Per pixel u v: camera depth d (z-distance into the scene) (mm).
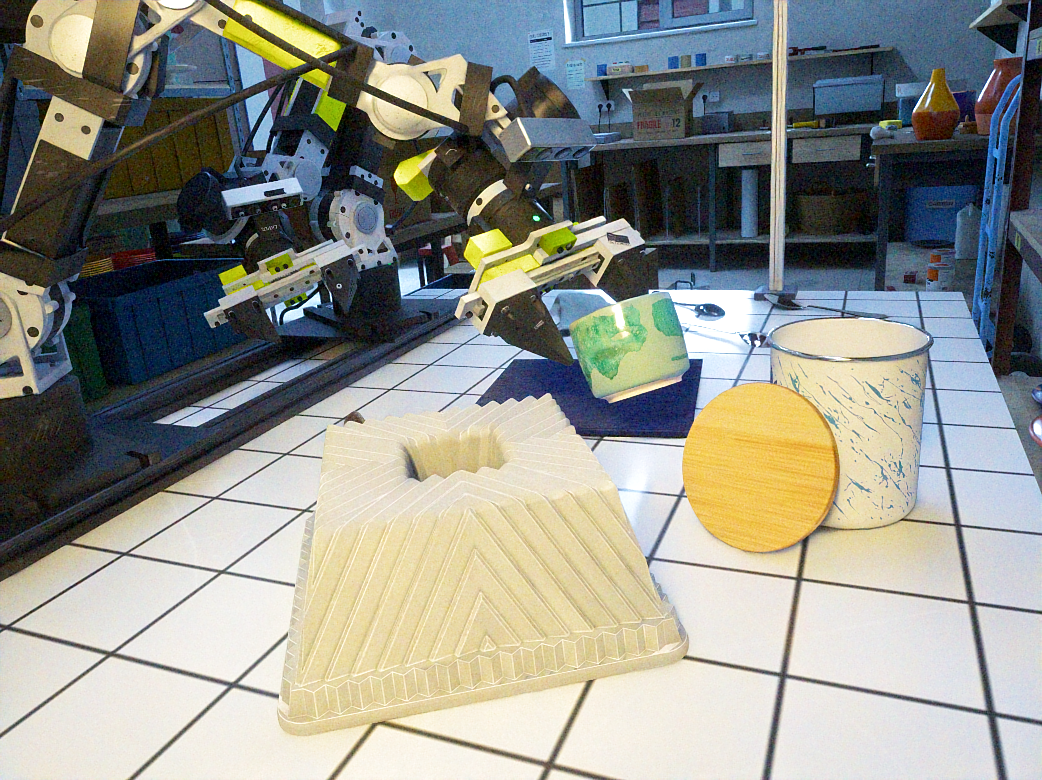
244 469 770
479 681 438
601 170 6269
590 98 6236
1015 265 1694
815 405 550
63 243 648
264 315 918
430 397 928
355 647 431
